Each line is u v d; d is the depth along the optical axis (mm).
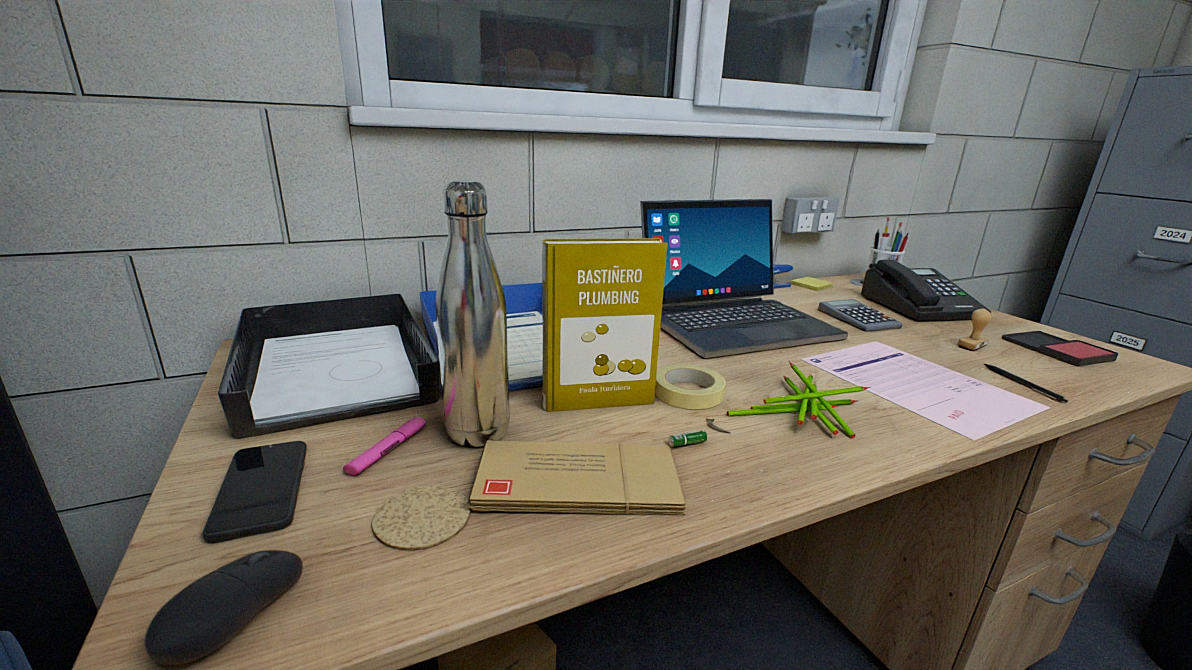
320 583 464
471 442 654
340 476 603
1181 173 1484
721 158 1267
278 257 953
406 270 1054
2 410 785
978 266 1853
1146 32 1791
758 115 1385
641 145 1170
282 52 856
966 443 719
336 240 983
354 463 603
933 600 1071
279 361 846
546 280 686
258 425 687
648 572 505
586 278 694
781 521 568
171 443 985
